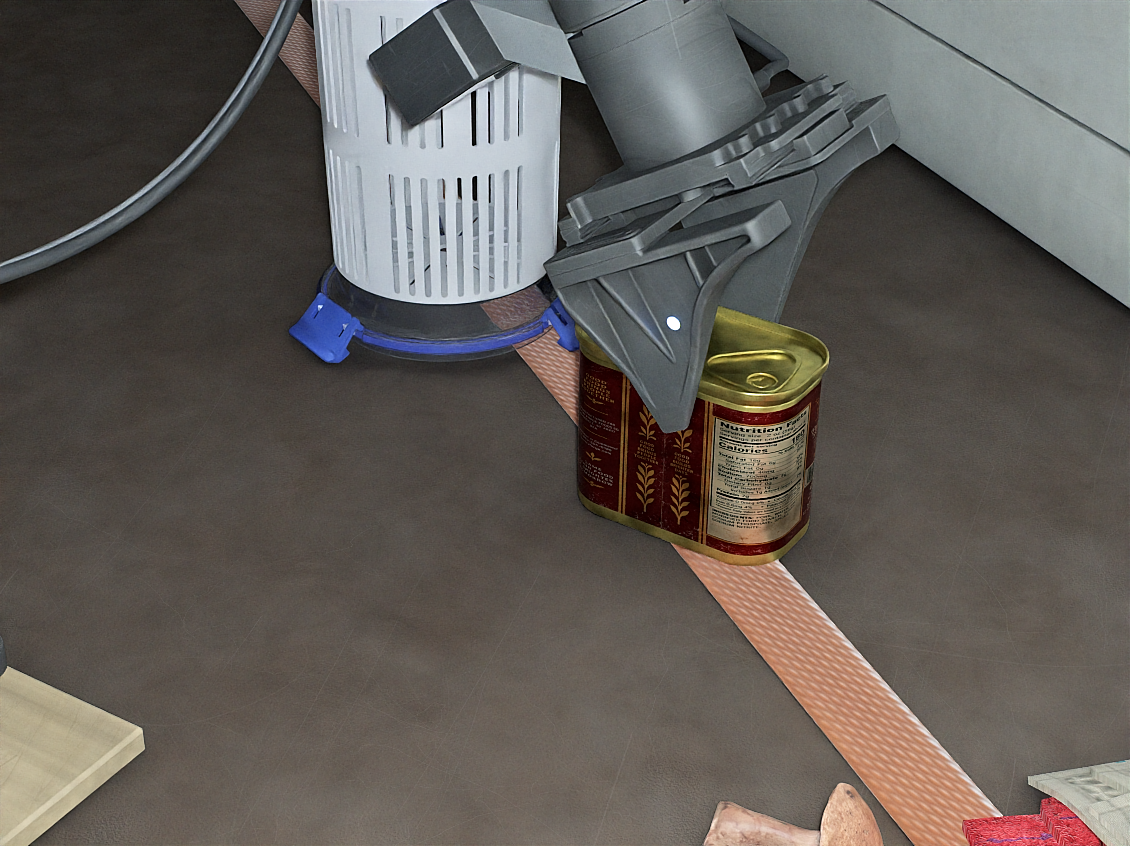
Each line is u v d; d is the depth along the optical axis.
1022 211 1.017
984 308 0.959
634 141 0.690
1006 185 1.026
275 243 1.017
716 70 0.679
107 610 0.738
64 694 0.677
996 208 1.039
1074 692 0.700
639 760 0.666
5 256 1.001
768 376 0.734
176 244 1.015
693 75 0.676
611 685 0.701
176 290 0.969
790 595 0.747
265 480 0.818
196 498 0.805
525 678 0.704
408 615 0.736
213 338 0.926
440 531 0.786
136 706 0.689
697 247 0.662
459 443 0.845
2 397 0.876
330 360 0.899
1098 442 0.850
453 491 0.812
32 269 0.588
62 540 0.778
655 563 0.767
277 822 0.638
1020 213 1.019
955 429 0.858
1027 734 0.680
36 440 0.844
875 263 1.002
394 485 0.815
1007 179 1.024
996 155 1.030
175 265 0.994
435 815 0.641
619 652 0.718
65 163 1.105
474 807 0.645
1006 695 0.698
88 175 1.091
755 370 0.739
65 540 0.778
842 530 0.789
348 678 0.703
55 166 1.101
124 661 0.711
